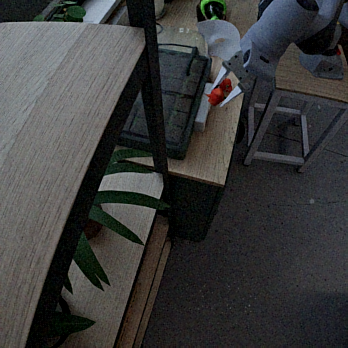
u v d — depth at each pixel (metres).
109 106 0.281
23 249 0.227
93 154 0.262
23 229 0.234
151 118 0.517
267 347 1.338
